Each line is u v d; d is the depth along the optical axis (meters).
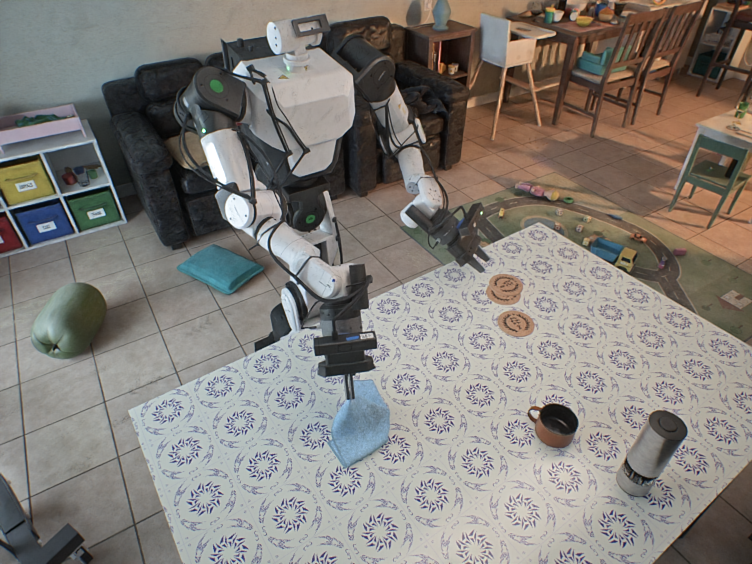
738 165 2.877
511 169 3.782
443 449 1.086
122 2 2.891
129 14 2.940
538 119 4.368
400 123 1.482
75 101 3.031
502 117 4.563
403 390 1.208
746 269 2.839
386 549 0.927
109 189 3.091
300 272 1.043
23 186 2.816
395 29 3.697
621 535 0.945
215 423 1.138
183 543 0.936
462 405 1.174
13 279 2.789
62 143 2.821
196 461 1.065
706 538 1.706
